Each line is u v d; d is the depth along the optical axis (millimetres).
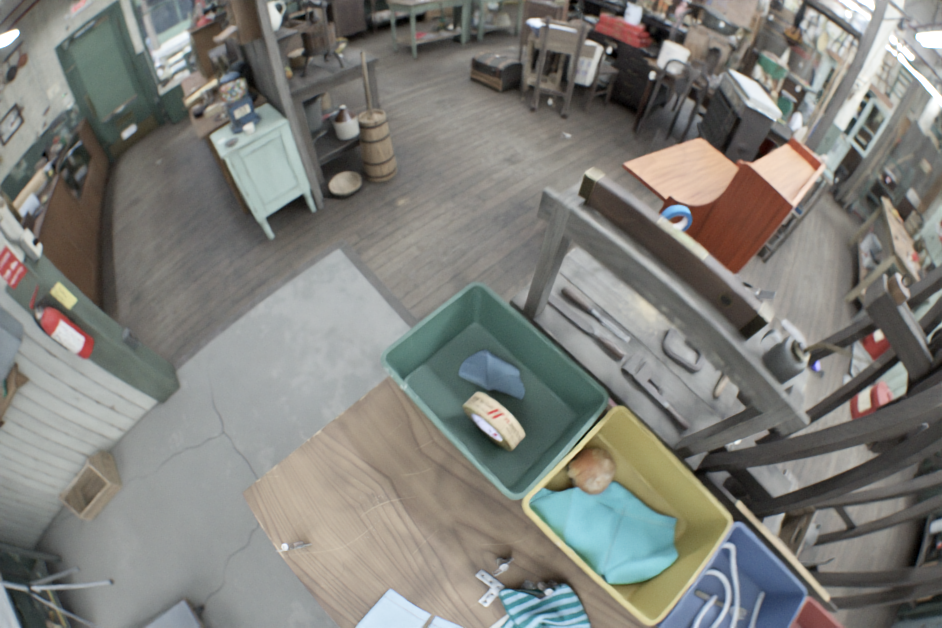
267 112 1624
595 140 2807
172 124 3106
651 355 936
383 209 2229
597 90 3298
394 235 2118
